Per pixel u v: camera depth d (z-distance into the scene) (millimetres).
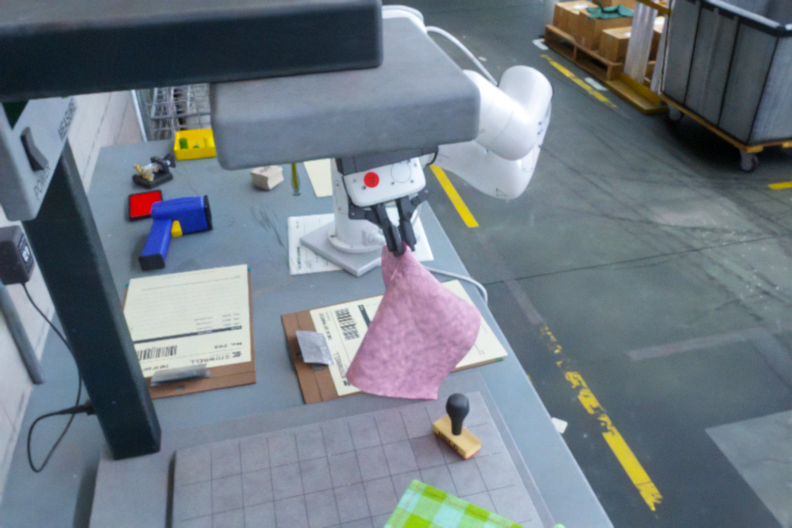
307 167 1658
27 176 479
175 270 1307
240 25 321
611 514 1874
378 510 805
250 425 934
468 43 5455
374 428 910
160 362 1088
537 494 834
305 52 335
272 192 1560
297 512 805
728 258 2888
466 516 795
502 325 2549
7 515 863
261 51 329
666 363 2365
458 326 900
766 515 1864
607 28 4731
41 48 306
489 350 1097
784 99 3286
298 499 820
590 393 2252
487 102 983
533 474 901
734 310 2599
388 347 906
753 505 1890
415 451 877
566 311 2611
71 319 753
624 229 3094
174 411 1005
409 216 866
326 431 907
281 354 1104
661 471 1990
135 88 325
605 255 2923
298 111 310
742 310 2598
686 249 2950
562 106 4323
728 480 1960
